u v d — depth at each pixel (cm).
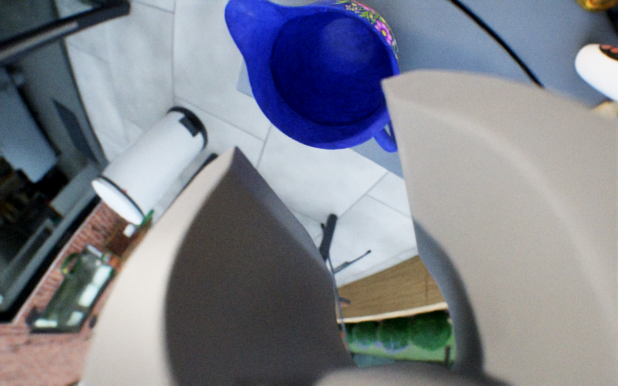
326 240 122.9
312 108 19.8
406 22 17.2
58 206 178.5
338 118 19.1
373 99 18.8
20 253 139.0
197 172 115.0
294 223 8.8
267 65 14.0
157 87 101.9
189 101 103.6
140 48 85.8
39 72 122.1
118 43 85.5
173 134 100.4
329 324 7.2
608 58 8.3
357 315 173.4
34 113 197.1
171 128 100.9
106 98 120.5
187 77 93.0
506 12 13.0
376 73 20.0
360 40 19.5
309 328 5.7
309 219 148.7
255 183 6.6
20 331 94.4
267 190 7.7
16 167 180.0
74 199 194.3
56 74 117.1
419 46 18.4
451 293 5.6
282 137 104.6
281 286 5.4
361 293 187.6
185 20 72.2
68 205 186.5
